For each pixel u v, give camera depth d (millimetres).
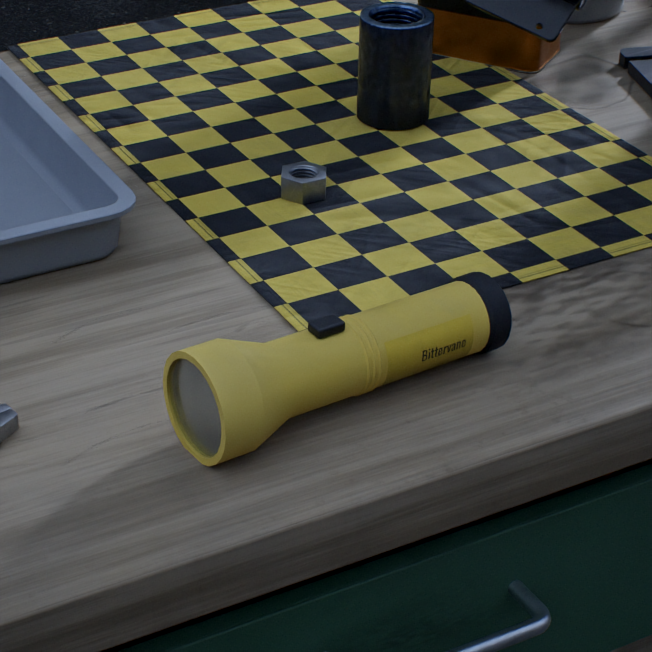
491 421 888
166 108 1236
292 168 1113
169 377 862
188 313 983
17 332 963
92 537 801
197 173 1141
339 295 999
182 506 822
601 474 909
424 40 1174
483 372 929
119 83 1276
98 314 981
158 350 947
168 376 861
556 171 1148
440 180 1135
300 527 814
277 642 890
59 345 951
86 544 796
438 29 1320
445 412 895
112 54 1326
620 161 1162
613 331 968
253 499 828
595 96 1264
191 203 1102
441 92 1265
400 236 1064
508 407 900
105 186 1045
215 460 839
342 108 1238
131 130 1202
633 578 1021
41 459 856
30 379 920
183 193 1115
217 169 1147
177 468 850
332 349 867
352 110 1235
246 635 876
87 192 1074
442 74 1295
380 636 929
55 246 1010
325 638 907
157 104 1242
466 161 1161
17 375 924
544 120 1221
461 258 1040
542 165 1156
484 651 918
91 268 1029
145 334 962
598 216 1090
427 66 1189
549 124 1215
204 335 962
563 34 1374
